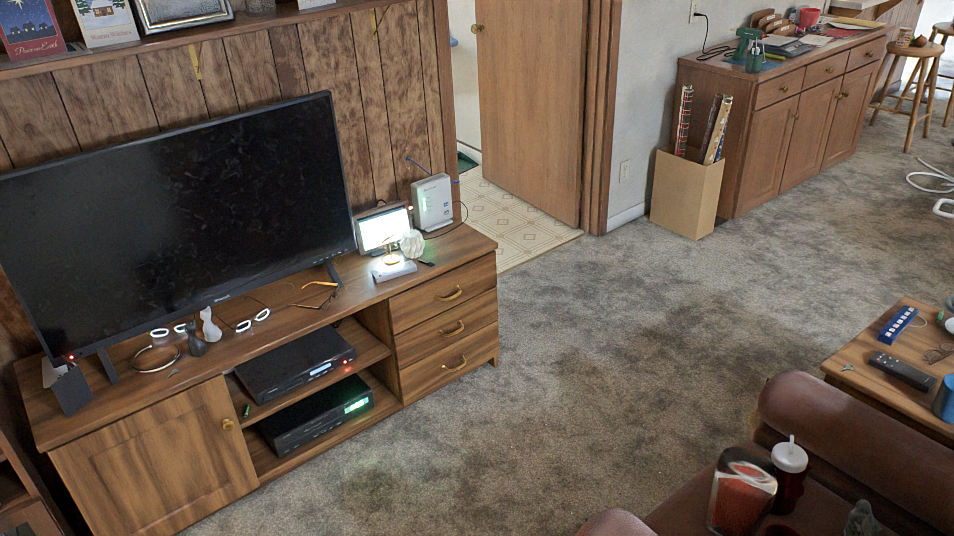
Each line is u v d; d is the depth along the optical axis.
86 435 1.769
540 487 2.254
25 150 1.835
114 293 1.877
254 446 2.345
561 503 2.196
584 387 2.649
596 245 3.555
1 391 1.913
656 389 2.622
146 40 1.759
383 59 2.397
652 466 2.306
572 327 2.975
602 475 2.284
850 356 1.815
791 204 3.835
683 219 3.554
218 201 1.955
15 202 1.638
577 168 3.508
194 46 1.992
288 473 2.354
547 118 3.556
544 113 3.562
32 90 1.789
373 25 2.320
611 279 3.280
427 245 2.460
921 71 4.146
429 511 2.192
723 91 3.303
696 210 3.463
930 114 4.445
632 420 2.489
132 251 1.861
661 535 1.524
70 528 2.022
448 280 2.370
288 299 2.207
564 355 2.817
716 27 3.537
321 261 2.265
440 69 2.556
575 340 2.897
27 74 1.598
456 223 2.590
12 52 1.615
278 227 2.111
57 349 1.843
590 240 3.601
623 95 3.297
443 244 2.460
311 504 2.239
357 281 2.278
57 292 1.783
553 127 3.540
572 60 3.243
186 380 1.892
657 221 3.707
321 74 2.275
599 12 3.038
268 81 2.173
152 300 1.954
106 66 1.873
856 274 3.217
